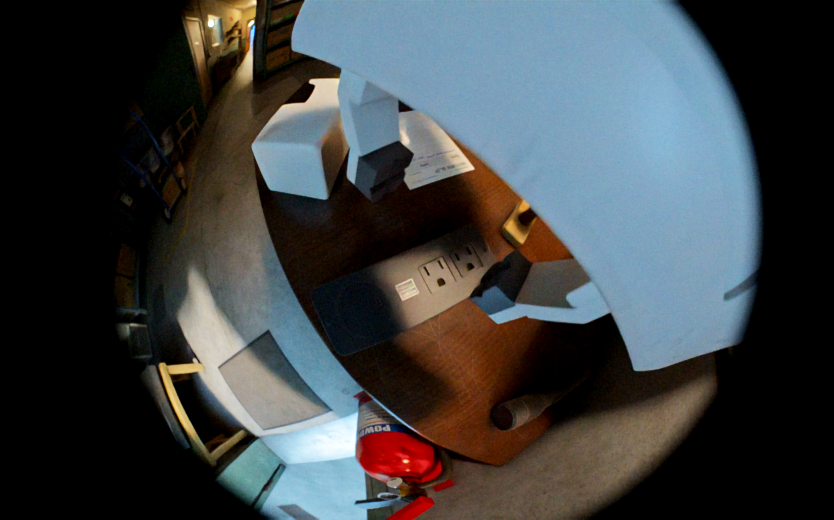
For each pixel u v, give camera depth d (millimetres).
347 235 202
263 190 192
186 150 624
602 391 118
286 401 457
